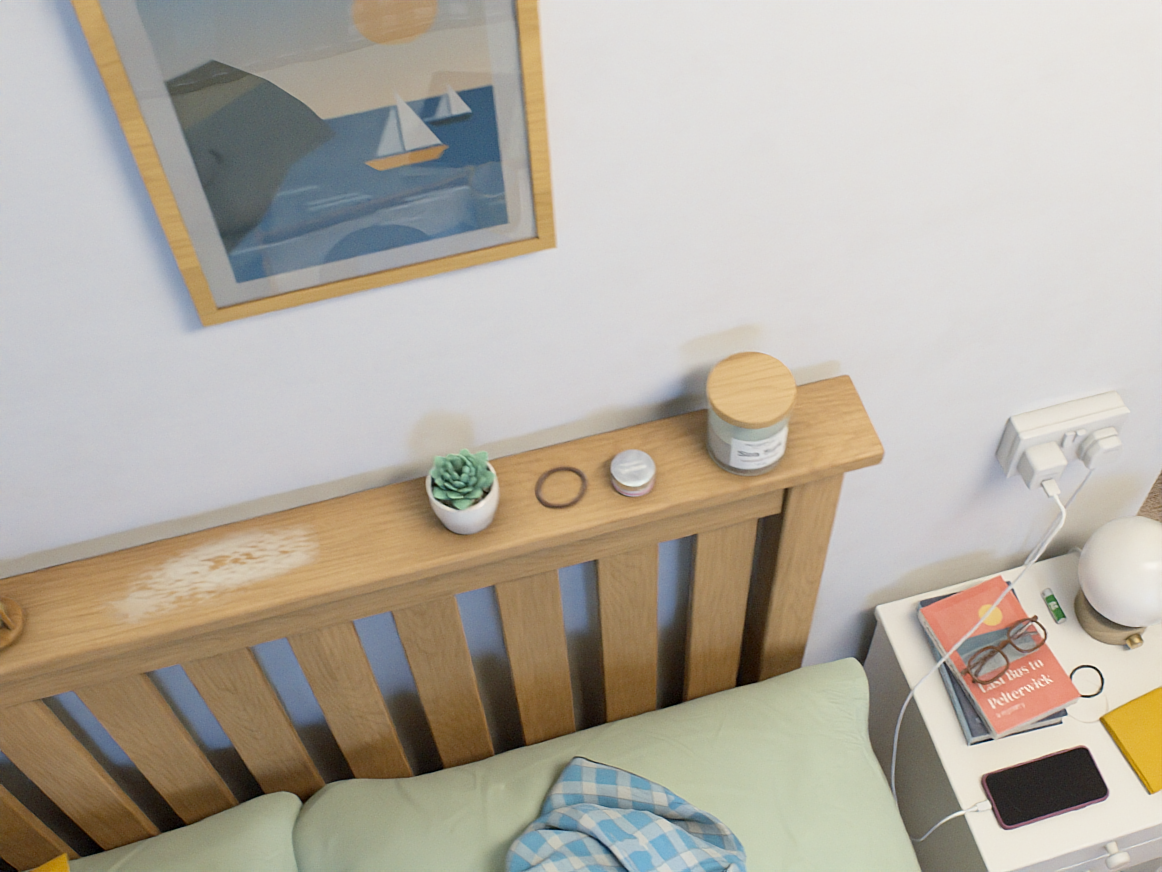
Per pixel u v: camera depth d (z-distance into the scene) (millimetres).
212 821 1652
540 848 1482
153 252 1034
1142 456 1786
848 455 1331
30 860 1723
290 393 1213
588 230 1148
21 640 1238
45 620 1249
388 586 1283
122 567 1280
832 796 1591
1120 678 1801
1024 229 1312
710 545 1528
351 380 1222
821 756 1625
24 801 1717
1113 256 1391
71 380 1122
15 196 954
